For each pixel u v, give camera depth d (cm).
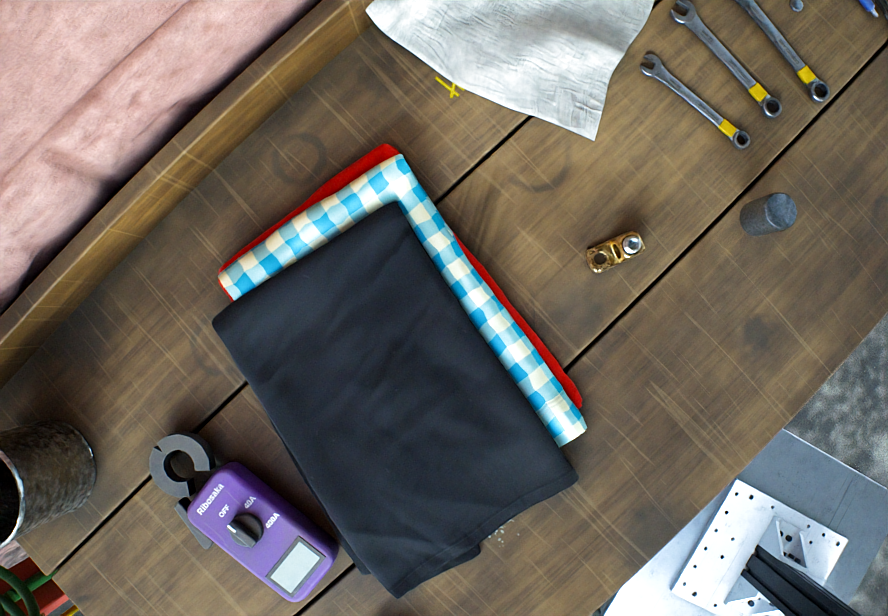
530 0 59.4
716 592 96.7
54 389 58.2
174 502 57.9
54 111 40.5
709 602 96.7
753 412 58.3
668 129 59.3
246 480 55.3
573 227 58.9
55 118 41.3
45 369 58.3
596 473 58.1
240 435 58.1
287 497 57.9
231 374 58.4
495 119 59.3
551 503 58.0
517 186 59.1
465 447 55.5
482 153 59.2
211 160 57.1
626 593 97.7
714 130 59.3
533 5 59.4
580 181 59.1
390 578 56.1
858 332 58.6
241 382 58.4
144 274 58.7
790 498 98.3
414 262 55.6
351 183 55.7
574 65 58.5
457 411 55.6
